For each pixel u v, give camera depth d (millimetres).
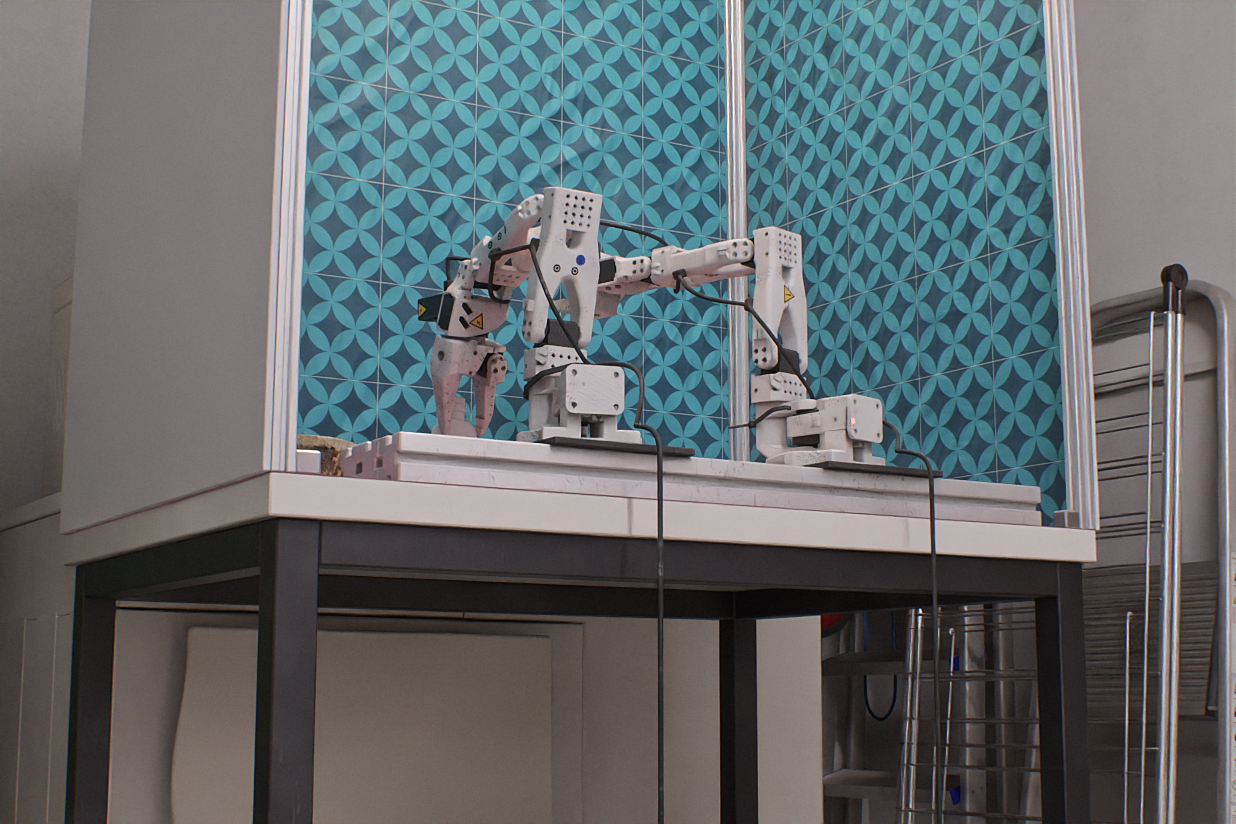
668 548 1464
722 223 2286
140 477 1548
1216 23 2795
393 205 2039
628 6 2258
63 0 2832
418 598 1935
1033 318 1818
